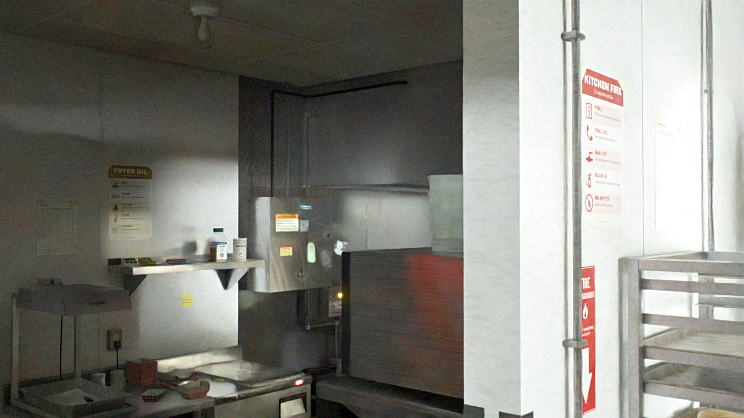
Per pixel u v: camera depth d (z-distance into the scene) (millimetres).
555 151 1379
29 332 3704
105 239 4026
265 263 4657
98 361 3983
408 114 4539
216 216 4599
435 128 4396
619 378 1593
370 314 1657
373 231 5745
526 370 1283
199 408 3649
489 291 1313
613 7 1597
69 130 3879
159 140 4294
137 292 4171
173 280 4353
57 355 3812
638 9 1709
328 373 5260
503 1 1303
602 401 1524
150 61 4256
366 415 1625
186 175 4433
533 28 1320
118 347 4001
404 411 1516
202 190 4521
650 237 1746
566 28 1421
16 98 3672
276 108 4992
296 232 4807
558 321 1378
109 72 4059
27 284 3700
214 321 4575
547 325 1345
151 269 3937
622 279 1614
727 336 1841
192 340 4449
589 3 1503
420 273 1562
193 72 4483
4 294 3614
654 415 1750
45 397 3627
